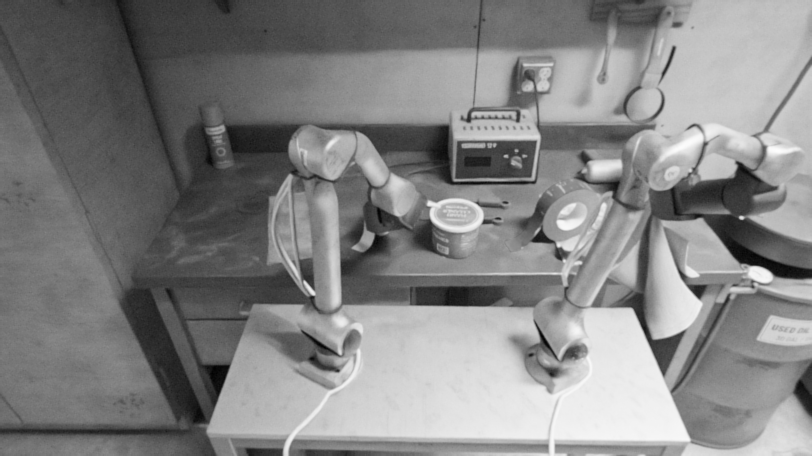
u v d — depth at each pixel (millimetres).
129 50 1461
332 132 740
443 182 1519
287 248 1275
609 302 2120
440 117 1625
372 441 899
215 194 1481
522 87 1510
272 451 1804
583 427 894
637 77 1545
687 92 1573
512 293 2088
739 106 1600
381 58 1512
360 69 1532
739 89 1566
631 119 1540
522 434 885
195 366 1432
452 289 1828
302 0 1415
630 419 905
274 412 925
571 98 1586
